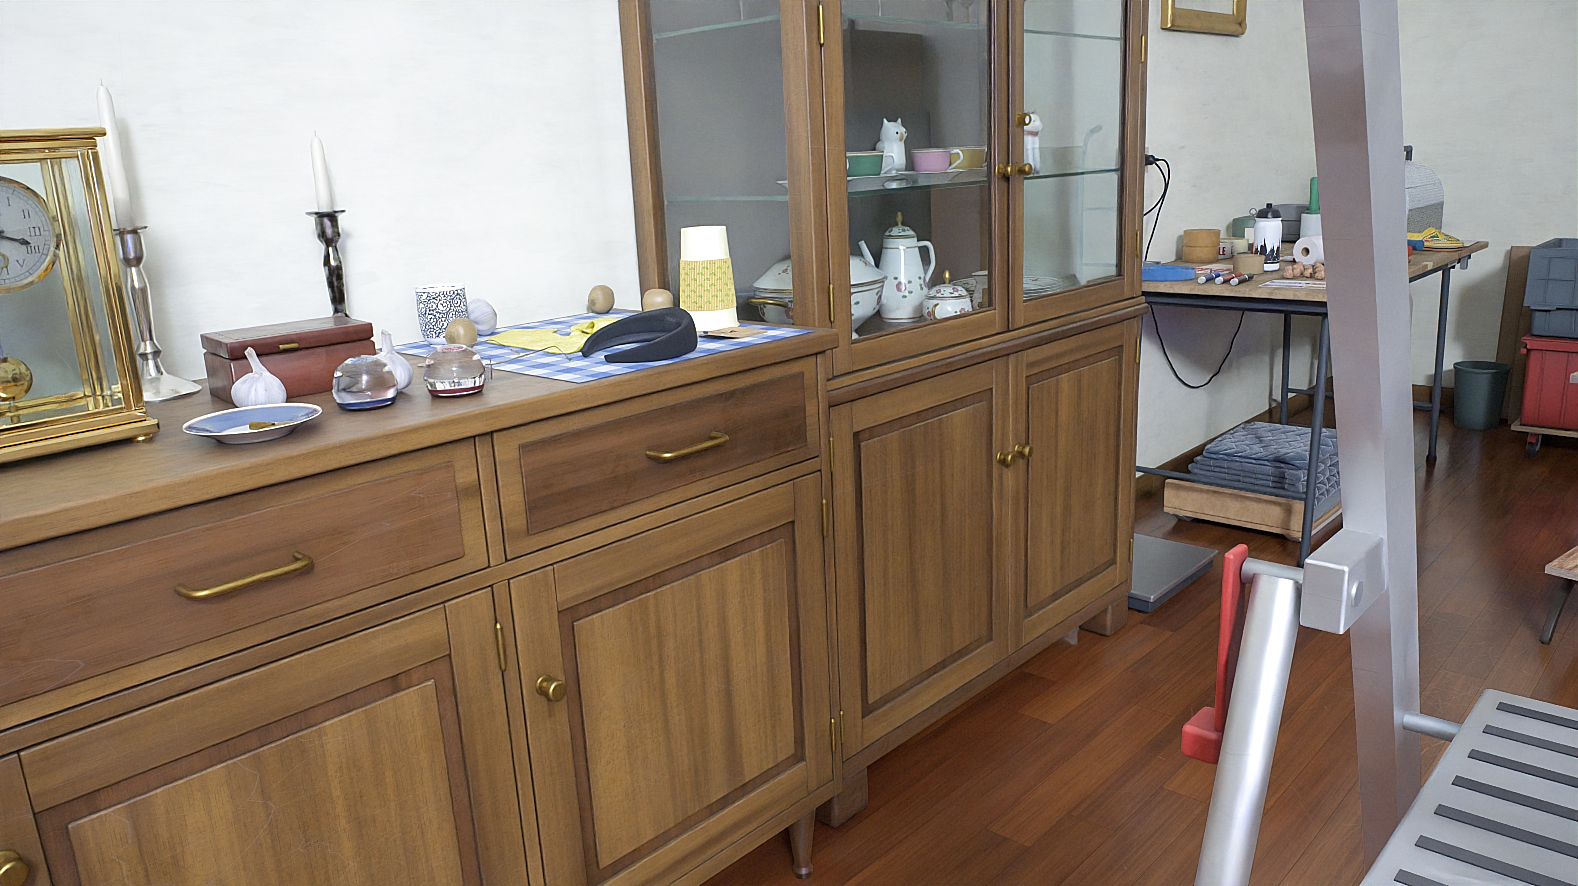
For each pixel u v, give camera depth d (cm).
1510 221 435.8
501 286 180.9
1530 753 49.7
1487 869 42.1
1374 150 39.3
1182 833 190.8
